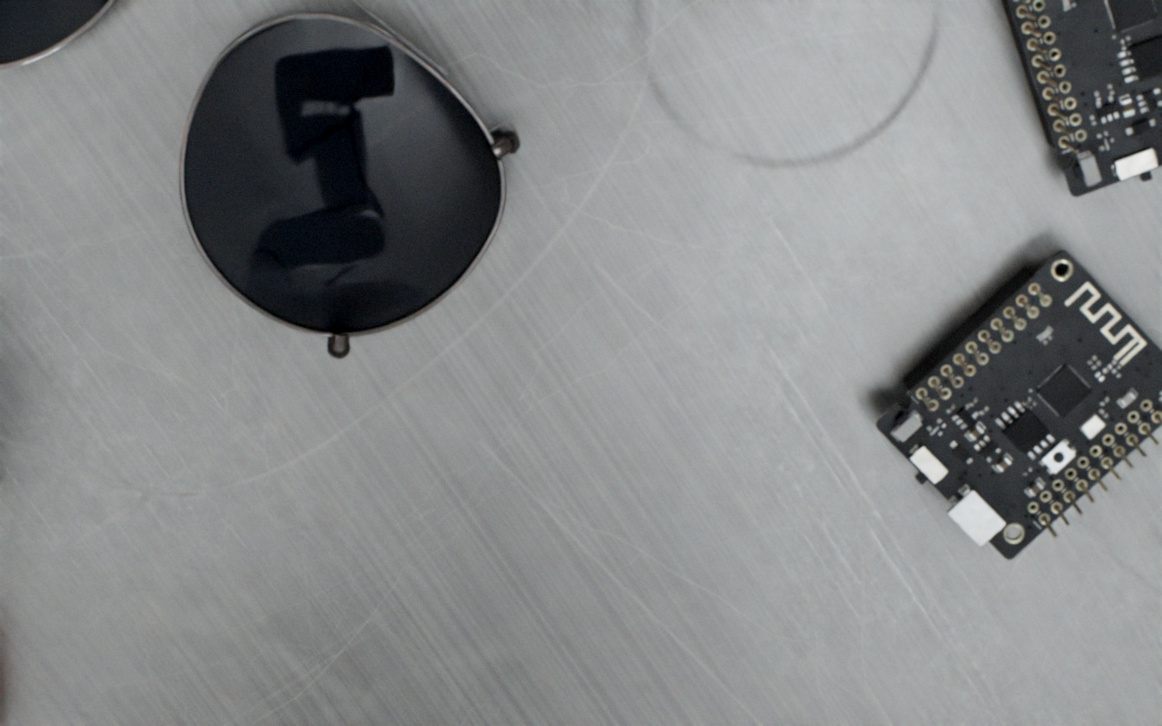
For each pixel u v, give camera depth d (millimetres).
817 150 417
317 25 403
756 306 425
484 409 431
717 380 429
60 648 446
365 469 435
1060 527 434
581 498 435
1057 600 437
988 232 420
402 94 406
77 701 449
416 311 419
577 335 427
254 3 414
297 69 404
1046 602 437
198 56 417
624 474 434
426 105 407
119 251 426
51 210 424
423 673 445
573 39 414
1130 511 432
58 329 430
